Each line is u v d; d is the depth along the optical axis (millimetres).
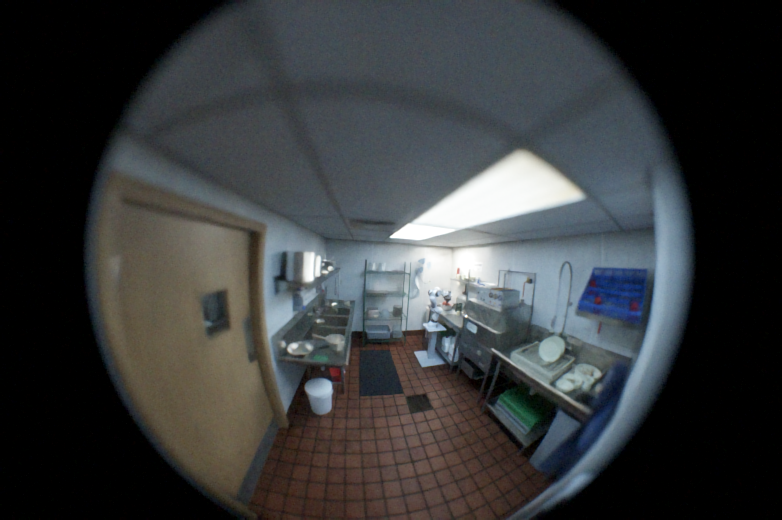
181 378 280
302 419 1133
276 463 548
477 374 1685
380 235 2505
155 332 228
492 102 219
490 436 925
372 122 330
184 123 164
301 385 1593
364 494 458
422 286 3670
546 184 474
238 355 737
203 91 120
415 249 3650
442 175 579
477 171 509
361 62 169
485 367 1465
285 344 1281
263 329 1002
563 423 448
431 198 841
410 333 3605
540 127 234
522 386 1267
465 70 165
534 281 1550
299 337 1608
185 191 355
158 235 281
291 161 483
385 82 214
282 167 513
